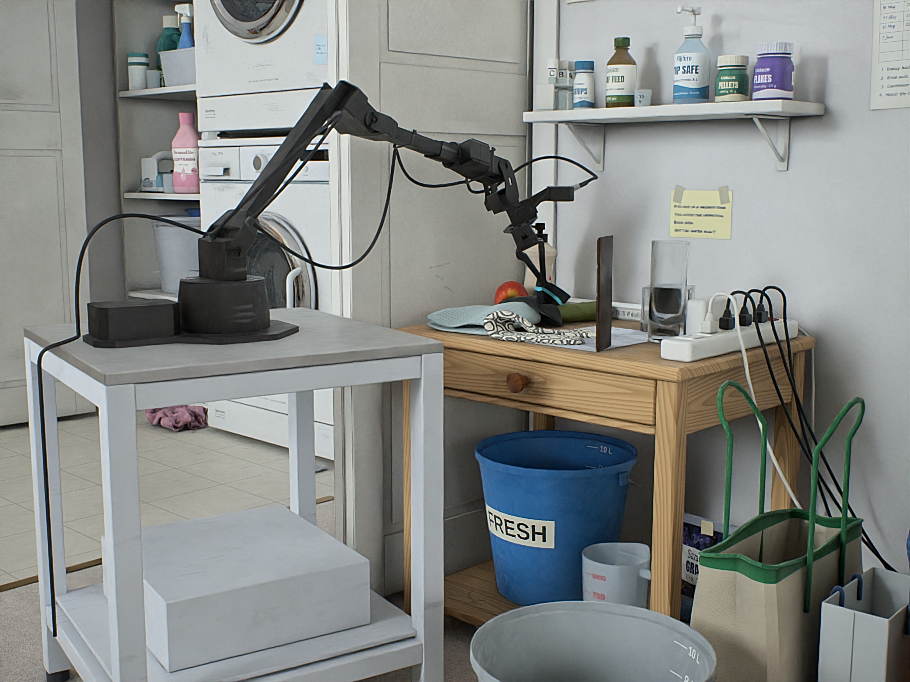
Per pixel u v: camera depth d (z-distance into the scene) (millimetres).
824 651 1374
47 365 1577
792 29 1809
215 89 3272
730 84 1794
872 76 1726
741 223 1913
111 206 3935
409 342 1540
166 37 3809
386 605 1706
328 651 1541
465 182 1899
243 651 1527
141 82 3774
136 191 3906
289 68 3023
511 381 1704
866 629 1334
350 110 1657
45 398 1695
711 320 1622
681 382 1537
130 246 3912
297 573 1563
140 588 1359
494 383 1768
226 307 1555
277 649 1548
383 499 2064
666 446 1551
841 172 1779
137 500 1342
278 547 1672
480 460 1895
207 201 3366
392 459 2064
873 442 1792
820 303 1829
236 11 3119
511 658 1388
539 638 1414
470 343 1776
